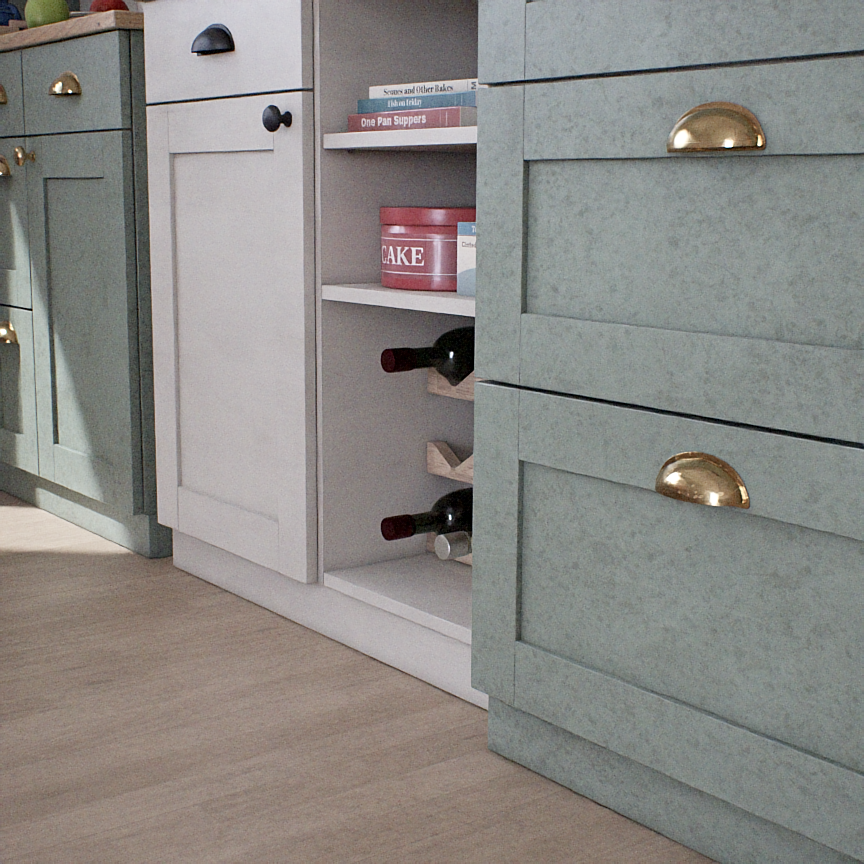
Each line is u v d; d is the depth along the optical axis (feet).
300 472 6.008
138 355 7.227
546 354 4.334
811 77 3.459
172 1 6.502
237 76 6.103
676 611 4.036
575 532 4.346
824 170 3.486
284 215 5.908
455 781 4.648
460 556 5.742
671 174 3.888
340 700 5.380
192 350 6.737
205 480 6.761
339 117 5.797
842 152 3.410
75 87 7.314
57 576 7.078
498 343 4.511
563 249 4.264
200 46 6.154
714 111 3.659
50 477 8.164
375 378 6.093
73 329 7.757
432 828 4.303
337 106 5.784
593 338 4.162
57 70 7.525
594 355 4.165
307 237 5.823
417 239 5.504
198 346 6.685
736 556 3.836
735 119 3.609
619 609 4.223
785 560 3.703
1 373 8.698
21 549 7.603
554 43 4.171
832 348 3.489
